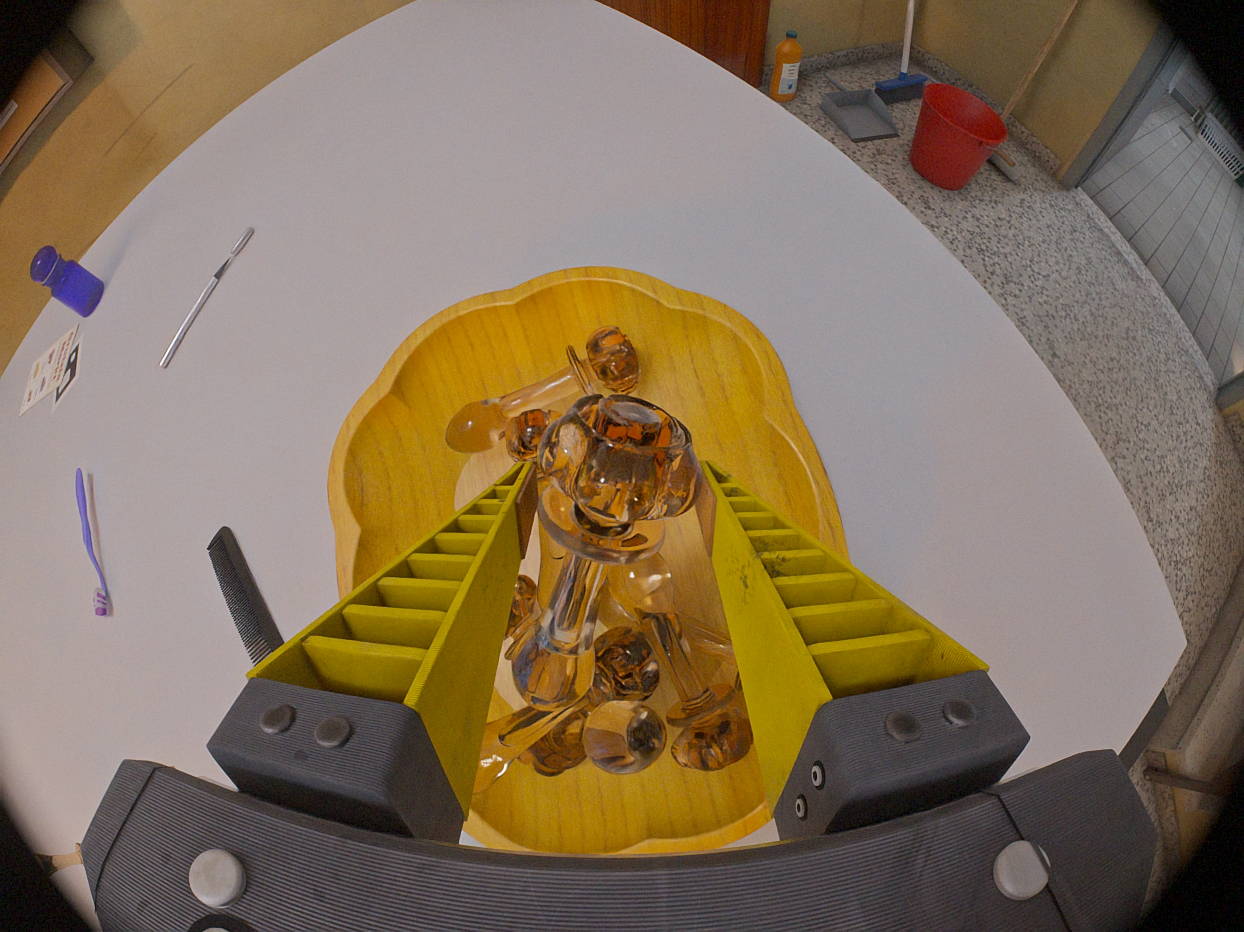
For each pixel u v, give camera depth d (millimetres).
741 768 217
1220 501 815
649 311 281
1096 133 926
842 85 1293
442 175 396
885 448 290
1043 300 1075
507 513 103
